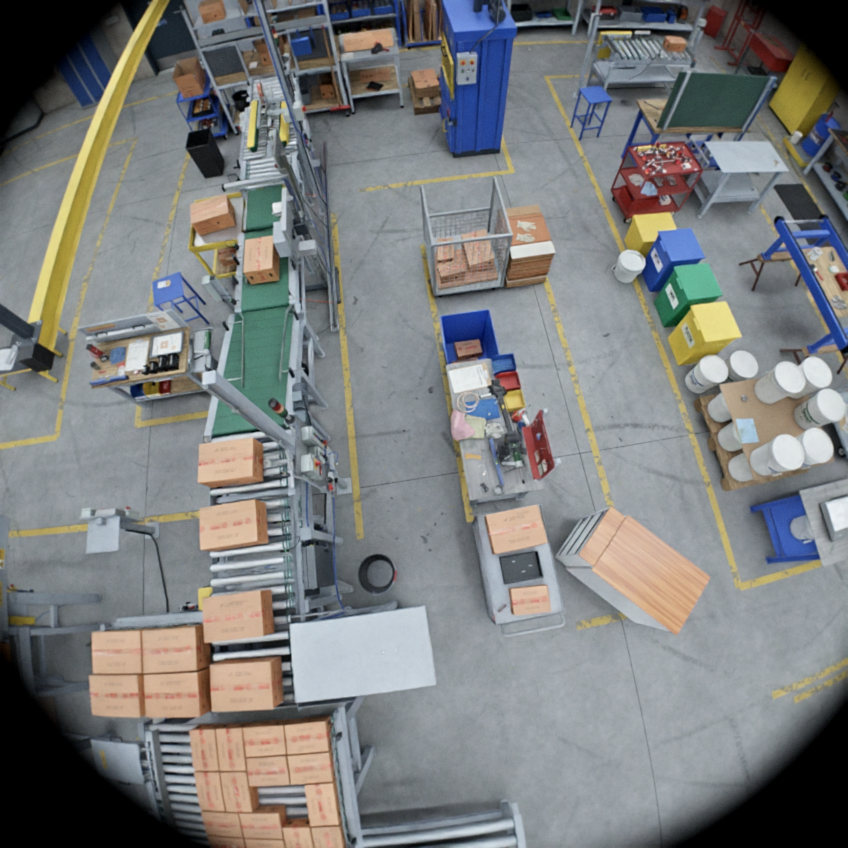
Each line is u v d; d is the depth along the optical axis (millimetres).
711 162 5655
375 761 3486
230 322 4123
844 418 4354
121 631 2767
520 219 4866
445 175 5865
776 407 4046
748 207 5644
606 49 6072
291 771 2516
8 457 4513
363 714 3630
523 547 3214
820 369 3788
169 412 4686
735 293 5127
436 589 4010
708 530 4140
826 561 3248
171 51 6851
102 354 3991
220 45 5037
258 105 5019
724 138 6167
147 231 5653
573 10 7222
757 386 4067
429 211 5634
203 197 5841
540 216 4879
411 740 3549
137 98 6847
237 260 4360
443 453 4474
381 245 5447
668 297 4742
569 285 5186
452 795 3376
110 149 6356
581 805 3309
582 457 4434
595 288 5166
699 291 4393
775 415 4017
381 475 4403
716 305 4331
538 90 6546
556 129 6194
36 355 2013
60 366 4929
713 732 3474
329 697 2515
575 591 3978
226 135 6225
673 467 4377
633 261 5015
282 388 3596
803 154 5977
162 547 4165
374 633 2649
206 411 4683
